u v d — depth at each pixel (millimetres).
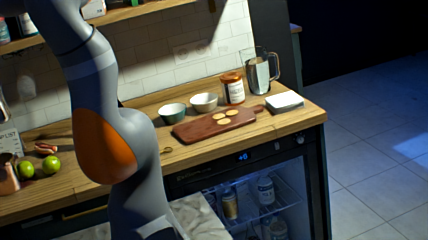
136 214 1329
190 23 2249
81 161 1235
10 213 1610
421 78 4368
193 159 1772
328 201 2069
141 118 1313
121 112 1296
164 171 1750
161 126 2047
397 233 2554
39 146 2007
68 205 1671
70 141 2076
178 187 1828
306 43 4542
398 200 2818
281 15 2384
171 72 2295
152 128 1342
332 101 4262
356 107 4067
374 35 4764
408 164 3142
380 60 4866
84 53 1185
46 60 2088
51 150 1955
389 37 4833
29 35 1779
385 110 3918
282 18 2391
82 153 1223
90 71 1201
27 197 1692
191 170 1815
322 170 2013
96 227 1641
